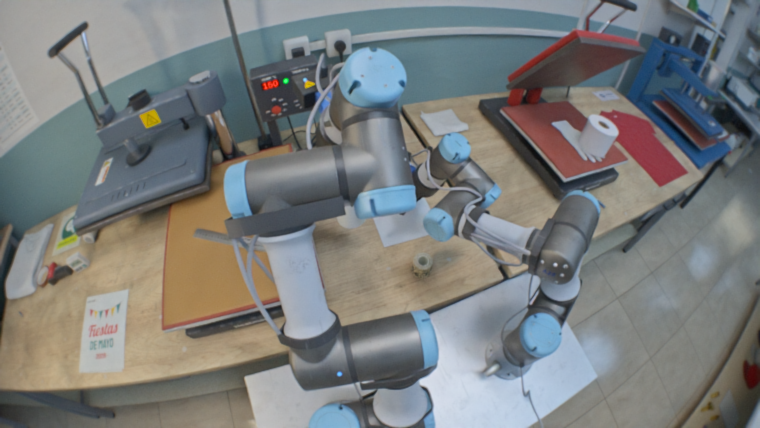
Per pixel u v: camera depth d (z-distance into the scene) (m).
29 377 0.467
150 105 0.629
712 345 1.251
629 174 1.036
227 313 0.581
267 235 0.275
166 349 0.631
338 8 0.837
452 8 0.944
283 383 0.658
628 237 1.591
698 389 1.100
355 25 0.904
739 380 0.904
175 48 0.726
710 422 0.823
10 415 0.723
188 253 0.663
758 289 1.427
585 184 0.912
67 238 0.816
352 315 0.716
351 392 0.653
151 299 0.709
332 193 0.276
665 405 1.102
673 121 1.295
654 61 1.233
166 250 0.665
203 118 0.837
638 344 1.353
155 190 0.664
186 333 0.617
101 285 0.718
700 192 2.132
